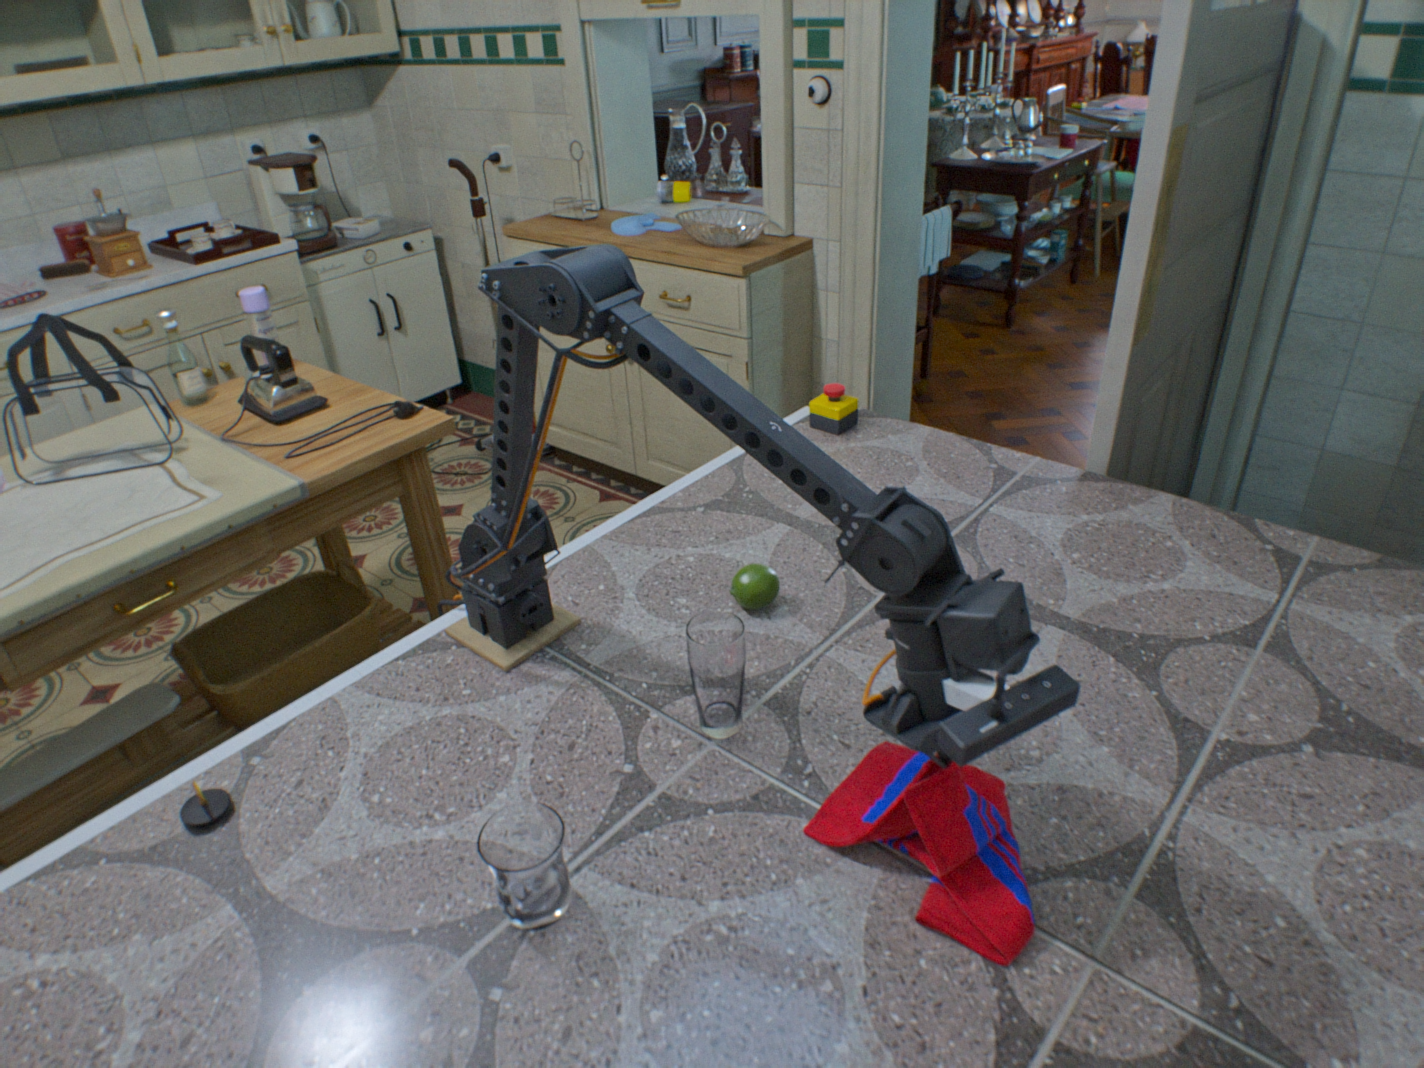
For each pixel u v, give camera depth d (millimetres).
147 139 3127
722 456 1690
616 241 2740
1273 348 2017
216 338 2990
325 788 1026
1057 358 4168
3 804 1659
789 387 2806
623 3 2686
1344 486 2050
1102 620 1219
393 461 1889
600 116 2978
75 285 2759
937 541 779
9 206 2870
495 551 1108
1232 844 901
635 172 3173
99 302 2673
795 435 819
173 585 1556
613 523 1503
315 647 1986
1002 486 1540
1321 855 882
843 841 908
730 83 5070
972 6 6953
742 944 838
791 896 880
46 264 2977
